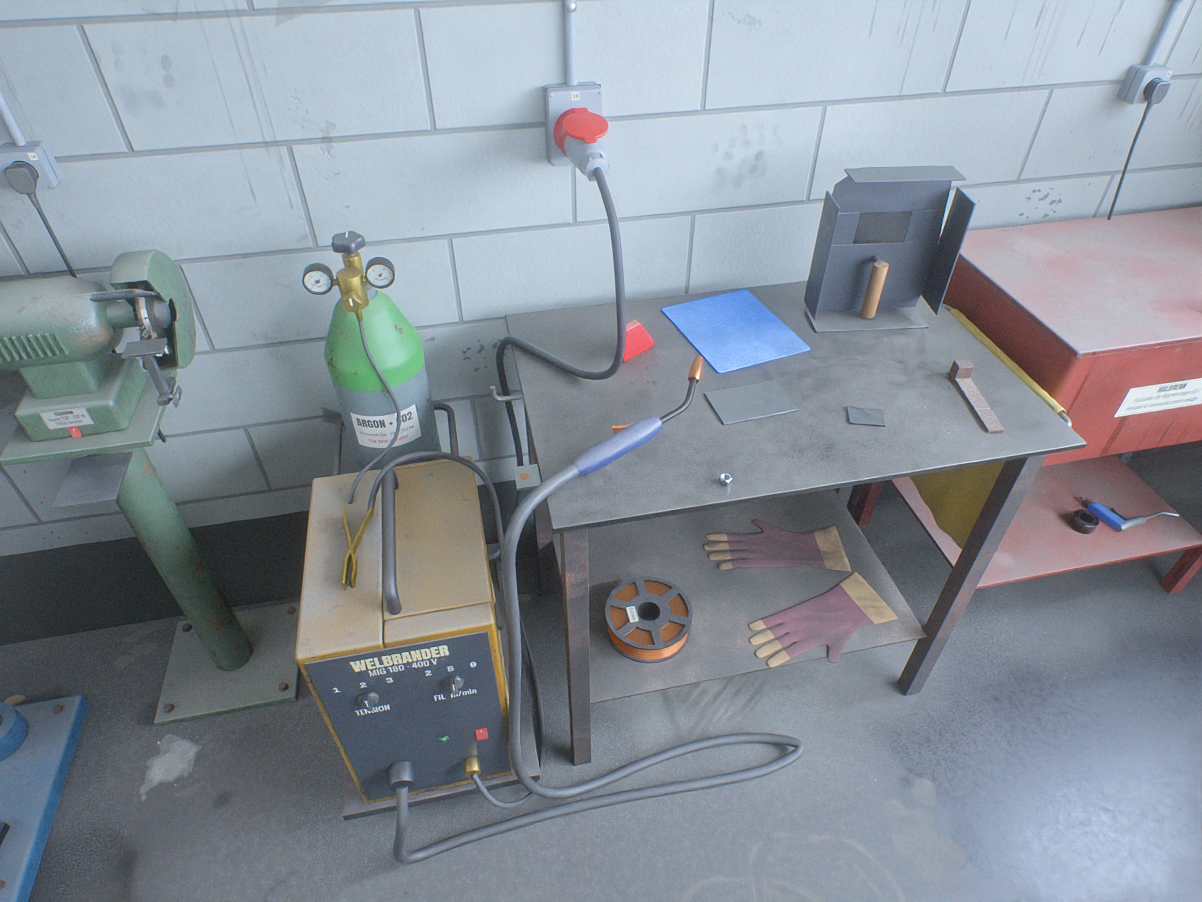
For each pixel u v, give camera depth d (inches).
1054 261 62.23
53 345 47.17
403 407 56.97
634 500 45.39
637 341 55.74
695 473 47.15
